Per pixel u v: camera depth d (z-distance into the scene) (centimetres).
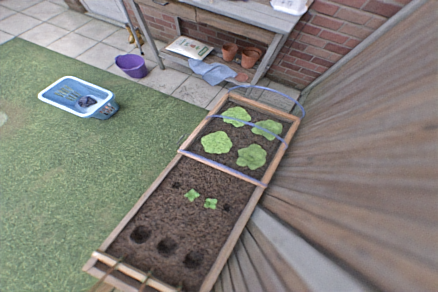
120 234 75.4
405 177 34.8
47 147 127.6
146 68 155.9
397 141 41.9
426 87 44.4
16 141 127.9
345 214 41.5
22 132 131.0
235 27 87.2
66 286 96.3
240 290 58.8
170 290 64.2
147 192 79.7
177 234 76.5
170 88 157.6
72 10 192.7
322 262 35.8
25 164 121.6
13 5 189.3
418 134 38.1
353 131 59.3
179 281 70.0
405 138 40.4
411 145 37.5
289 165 89.3
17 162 121.8
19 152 124.7
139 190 119.7
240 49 148.5
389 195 35.1
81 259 101.7
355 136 57.3
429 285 23.2
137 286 66.8
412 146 37.2
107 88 152.9
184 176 87.5
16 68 155.0
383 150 43.2
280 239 52.6
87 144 130.7
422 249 26.2
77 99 142.6
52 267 99.3
